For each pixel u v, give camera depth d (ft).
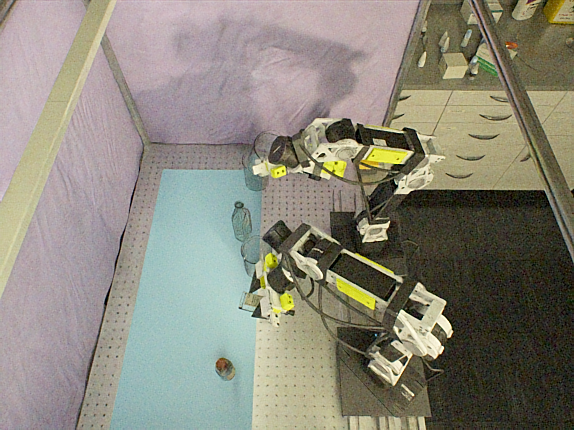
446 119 6.203
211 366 3.719
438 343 2.402
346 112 4.667
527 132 1.972
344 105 4.572
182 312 3.982
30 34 2.792
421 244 7.551
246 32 3.789
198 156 5.026
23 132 2.722
